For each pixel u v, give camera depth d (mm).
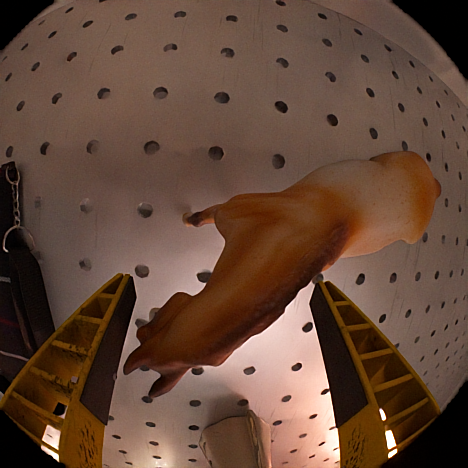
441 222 258
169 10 187
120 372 227
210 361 70
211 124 210
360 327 69
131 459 248
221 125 211
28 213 197
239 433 225
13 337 189
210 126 210
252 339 238
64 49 177
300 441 277
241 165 217
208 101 207
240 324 73
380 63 221
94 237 209
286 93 214
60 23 166
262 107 213
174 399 238
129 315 85
